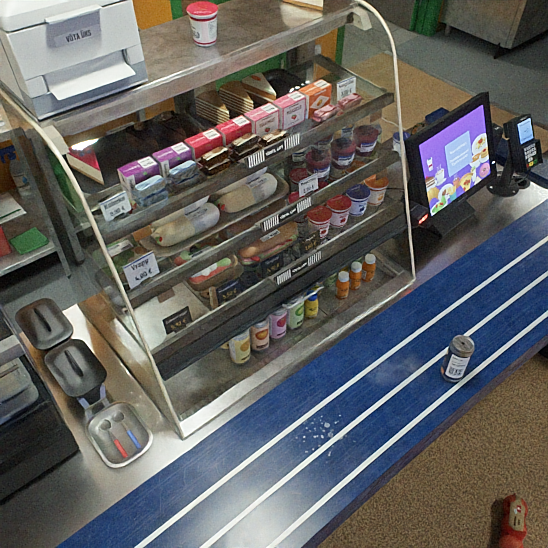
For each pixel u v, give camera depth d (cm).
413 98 426.7
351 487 138.5
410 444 145.7
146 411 154.3
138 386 159.4
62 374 149.8
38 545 132.9
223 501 136.4
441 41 482.8
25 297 300.1
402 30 496.9
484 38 461.1
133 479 142.2
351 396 154.6
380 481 143.4
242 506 135.6
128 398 156.9
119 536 131.7
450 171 188.3
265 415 150.9
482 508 227.9
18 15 102.3
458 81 441.1
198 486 138.7
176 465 142.2
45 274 310.8
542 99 422.0
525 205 209.2
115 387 159.3
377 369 160.3
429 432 147.9
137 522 133.6
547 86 433.2
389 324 170.9
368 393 155.3
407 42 483.0
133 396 157.3
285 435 147.2
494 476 236.2
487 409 255.9
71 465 144.8
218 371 164.6
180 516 134.1
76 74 114.6
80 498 139.4
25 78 108.0
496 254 190.1
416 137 174.8
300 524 132.9
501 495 231.3
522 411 255.4
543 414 254.6
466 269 185.7
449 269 185.7
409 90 434.1
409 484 233.5
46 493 140.4
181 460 143.0
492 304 176.0
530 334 168.5
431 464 239.1
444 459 240.5
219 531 131.8
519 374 267.9
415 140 174.8
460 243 196.5
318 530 132.1
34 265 315.2
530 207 208.4
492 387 164.6
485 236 198.7
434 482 234.2
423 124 234.0
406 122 406.3
